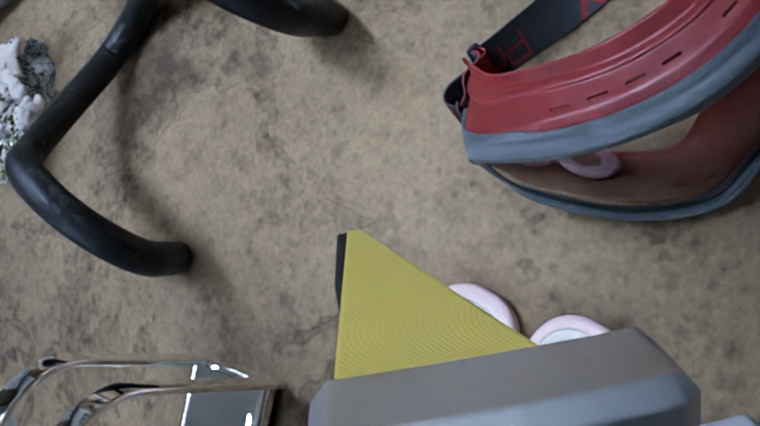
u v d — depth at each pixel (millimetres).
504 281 330
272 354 379
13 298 475
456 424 52
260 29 407
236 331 390
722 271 290
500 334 79
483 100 284
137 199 433
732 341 284
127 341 424
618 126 244
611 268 310
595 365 56
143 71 443
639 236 307
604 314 309
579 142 251
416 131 358
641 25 243
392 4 372
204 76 421
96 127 456
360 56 377
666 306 298
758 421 275
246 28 411
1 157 453
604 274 311
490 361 60
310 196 380
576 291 316
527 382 55
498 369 58
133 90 445
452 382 57
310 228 378
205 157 413
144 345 418
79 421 278
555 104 258
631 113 241
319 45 388
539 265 324
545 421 51
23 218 479
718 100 234
